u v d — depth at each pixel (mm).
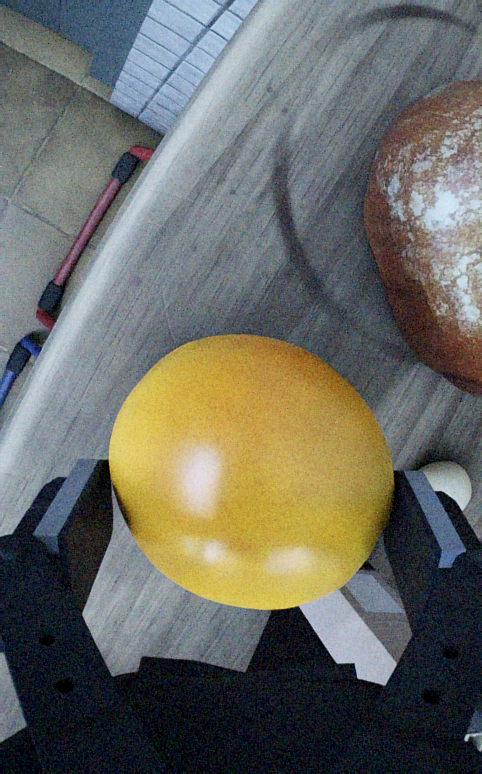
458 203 131
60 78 766
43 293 826
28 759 57
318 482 111
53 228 824
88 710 59
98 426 161
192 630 189
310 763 59
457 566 97
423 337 159
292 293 169
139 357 160
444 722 58
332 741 63
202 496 110
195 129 149
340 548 115
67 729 54
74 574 110
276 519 109
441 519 114
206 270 160
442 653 71
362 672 143
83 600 116
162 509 114
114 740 53
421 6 156
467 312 140
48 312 835
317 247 168
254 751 61
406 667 67
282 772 58
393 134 147
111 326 156
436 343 155
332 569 116
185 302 160
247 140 153
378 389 186
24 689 61
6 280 822
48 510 113
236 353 123
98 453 163
